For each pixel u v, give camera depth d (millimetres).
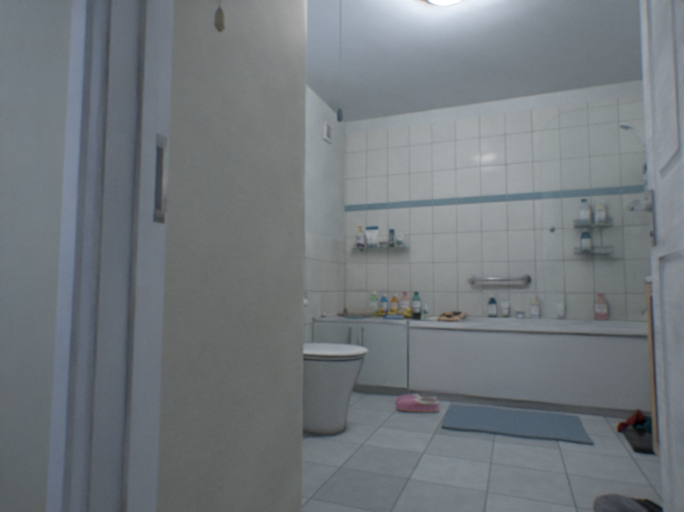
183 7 922
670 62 946
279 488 1246
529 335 2871
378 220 4027
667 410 1078
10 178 701
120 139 652
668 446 1074
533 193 3562
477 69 3194
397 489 1718
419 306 3740
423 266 3846
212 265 991
